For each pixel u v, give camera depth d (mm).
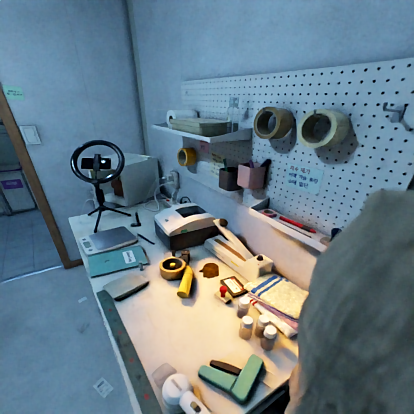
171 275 877
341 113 552
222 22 823
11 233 2430
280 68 692
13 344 1353
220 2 807
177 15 1018
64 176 1622
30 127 1401
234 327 714
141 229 1240
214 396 549
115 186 1595
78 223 1285
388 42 484
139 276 880
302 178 714
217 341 671
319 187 676
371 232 223
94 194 1594
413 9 447
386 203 206
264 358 630
